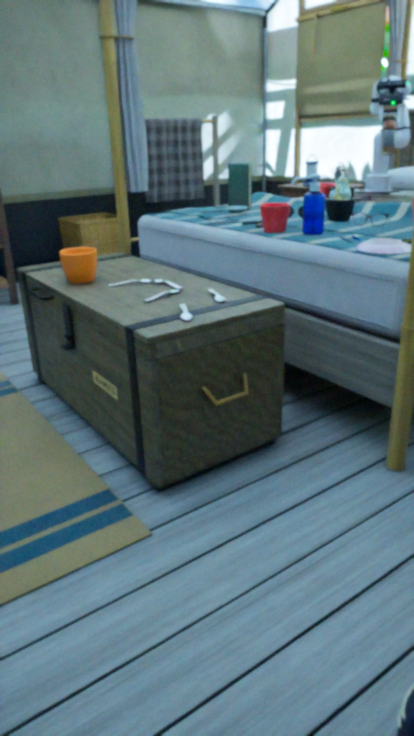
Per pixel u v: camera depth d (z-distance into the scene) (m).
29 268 2.004
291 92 4.214
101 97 3.671
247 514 1.357
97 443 1.698
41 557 1.227
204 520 1.340
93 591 1.137
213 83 4.132
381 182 2.708
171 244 2.295
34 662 0.981
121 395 1.476
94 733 0.859
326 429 1.737
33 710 0.896
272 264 1.803
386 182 2.711
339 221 2.098
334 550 1.229
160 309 1.467
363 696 0.903
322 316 1.690
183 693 0.919
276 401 1.591
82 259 1.721
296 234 1.867
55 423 1.827
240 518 1.343
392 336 1.482
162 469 1.410
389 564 1.182
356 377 1.577
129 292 1.641
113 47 2.239
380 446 1.632
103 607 1.104
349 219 2.156
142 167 2.470
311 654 0.981
